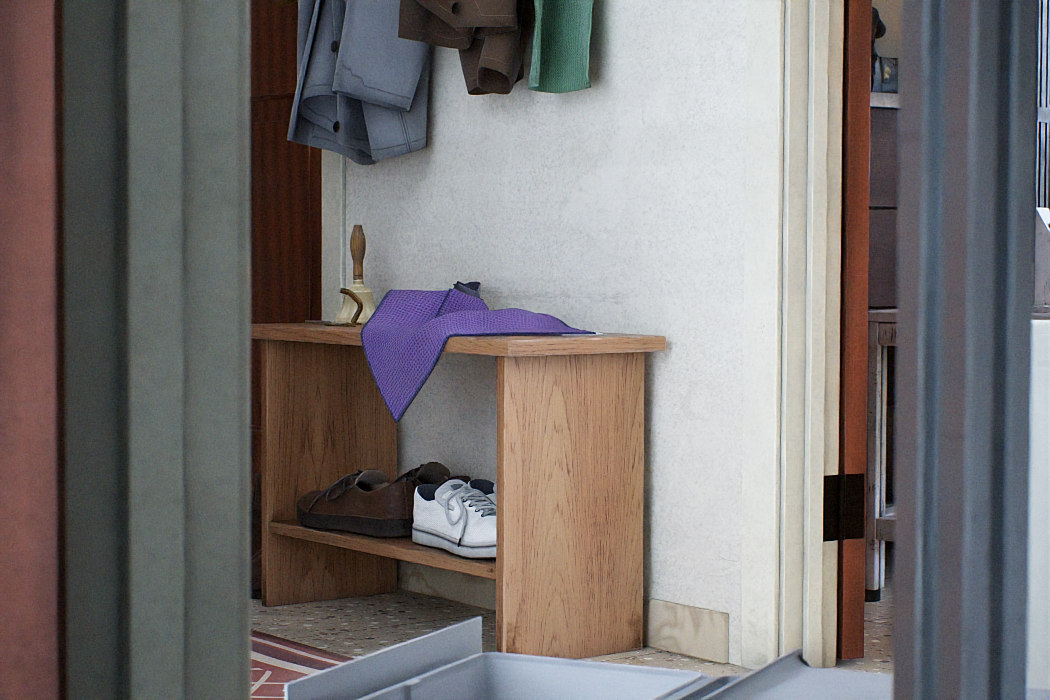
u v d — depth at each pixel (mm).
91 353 937
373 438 3460
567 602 2922
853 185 2874
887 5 3943
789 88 2797
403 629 3163
